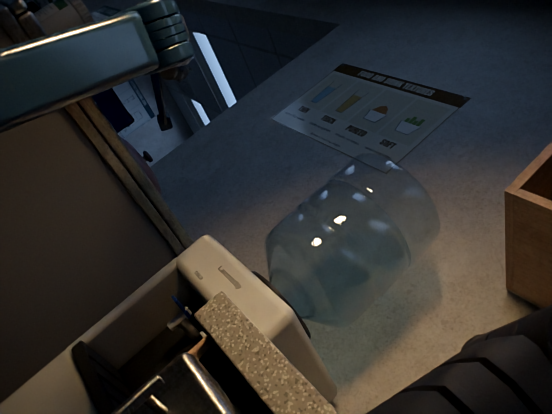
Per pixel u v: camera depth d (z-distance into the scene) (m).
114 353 0.941
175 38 0.570
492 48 1.687
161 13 0.556
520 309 1.003
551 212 0.779
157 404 0.414
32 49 0.453
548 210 0.781
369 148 1.537
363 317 1.119
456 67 1.683
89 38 0.494
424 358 1.002
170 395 0.438
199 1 3.294
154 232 1.151
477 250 1.138
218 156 1.815
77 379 0.827
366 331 1.091
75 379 0.827
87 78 0.494
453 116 1.505
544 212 0.792
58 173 0.955
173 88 6.938
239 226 1.494
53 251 1.015
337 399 1.006
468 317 1.030
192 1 3.385
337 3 2.423
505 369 0.070
